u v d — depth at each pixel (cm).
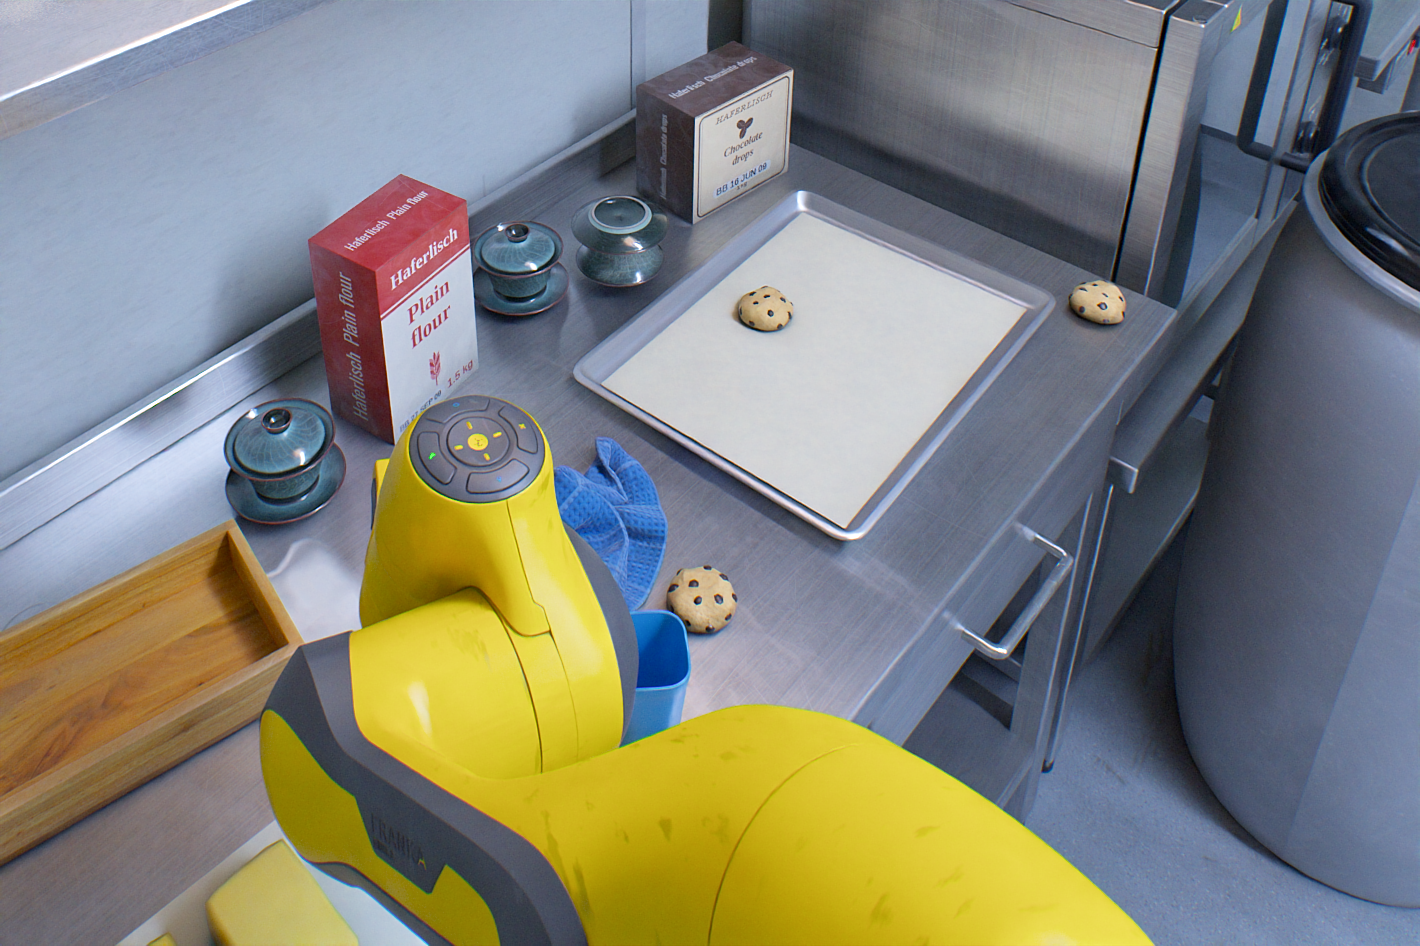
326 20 130.2
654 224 141.7
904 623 105.5
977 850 36.3
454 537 63.2
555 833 44.3
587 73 164.3
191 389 124.8
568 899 42.8
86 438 118.1
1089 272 145.0
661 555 111.8
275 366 132.1
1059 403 127.0
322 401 129.9
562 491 111.9
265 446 114.9
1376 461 141.6
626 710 61.9
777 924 37.1
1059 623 157.5
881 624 105.5
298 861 86.2
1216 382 226.1
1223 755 173.7
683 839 41.6
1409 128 160.3
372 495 79.6
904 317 138.3
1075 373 130.7
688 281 142.3
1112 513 163.3
